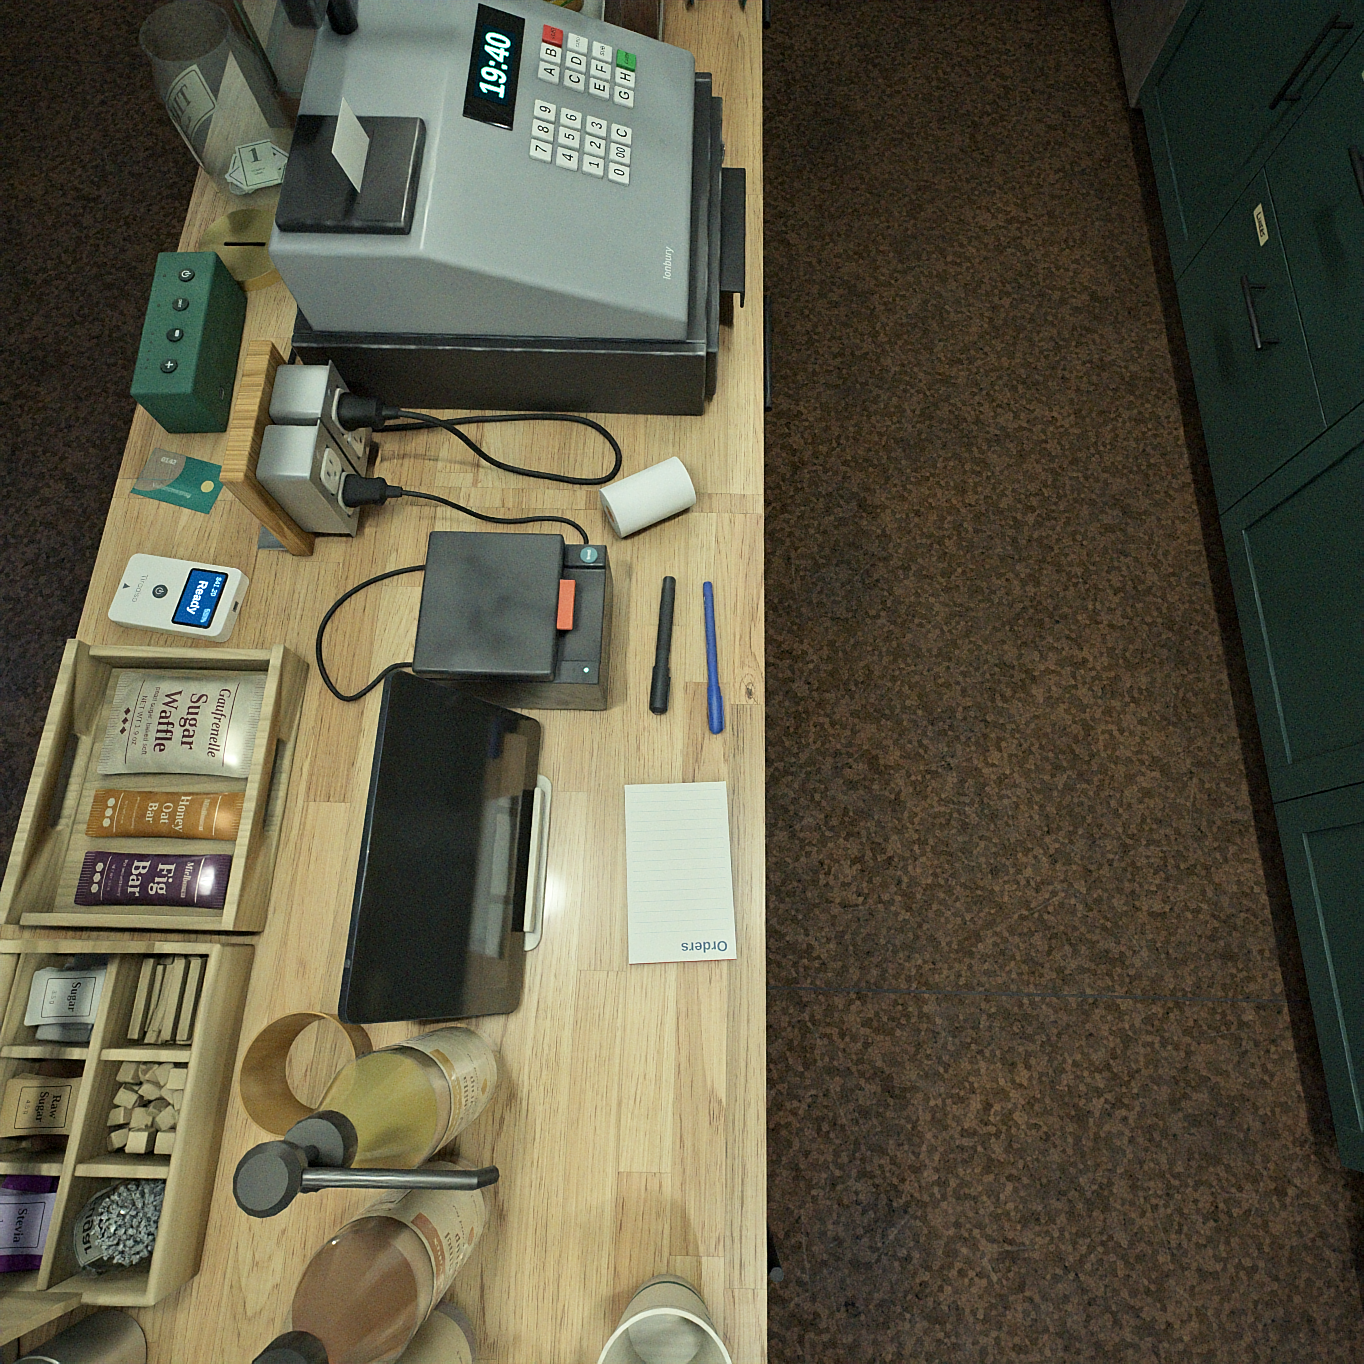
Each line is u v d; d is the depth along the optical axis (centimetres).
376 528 83.4
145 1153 64.8
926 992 156.8
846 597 181.1
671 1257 64.5
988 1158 148.5
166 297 83.5
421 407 87.2
